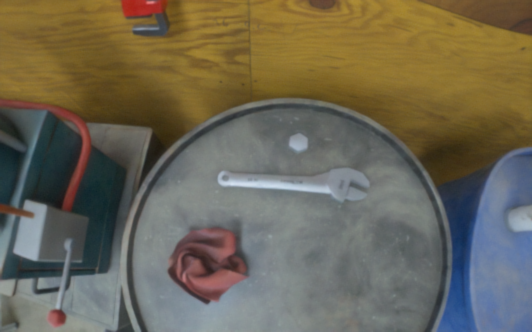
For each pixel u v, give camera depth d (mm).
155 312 384
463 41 383
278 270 410
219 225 430
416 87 557
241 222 432
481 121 611
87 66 616
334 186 437
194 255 391
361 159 467
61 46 527
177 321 381
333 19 426
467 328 385
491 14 315
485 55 395
